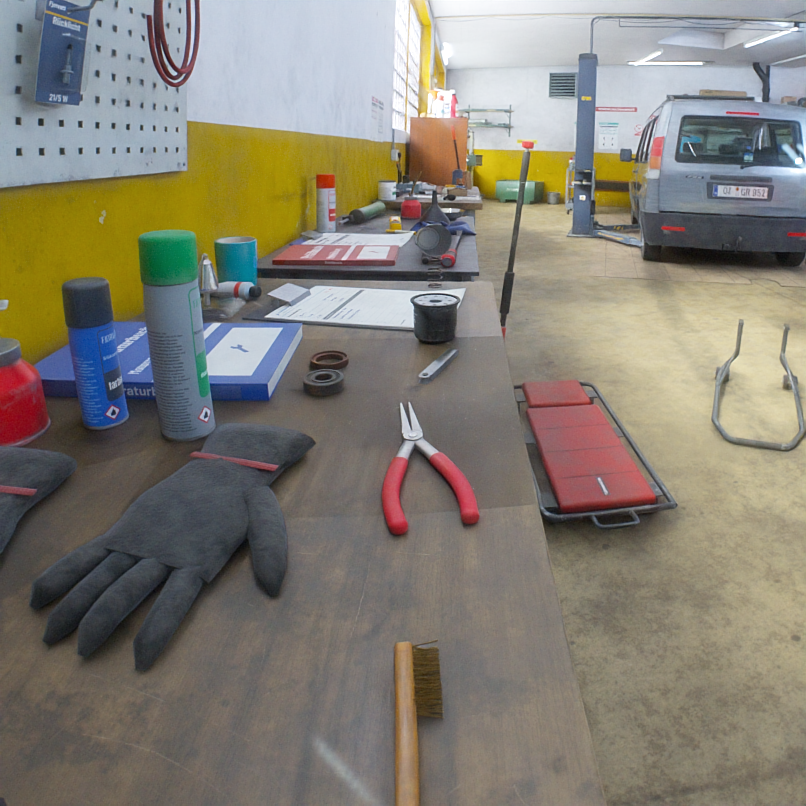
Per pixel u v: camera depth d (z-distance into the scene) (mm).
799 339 3199
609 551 1387
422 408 549
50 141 563
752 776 719
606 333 3314
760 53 8957
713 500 1618
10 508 289
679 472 1790
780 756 752
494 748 196
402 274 1234
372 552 329
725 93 10093
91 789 145
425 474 429
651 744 804
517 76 11932
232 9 1099
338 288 1001
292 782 169
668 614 1147
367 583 300
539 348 3027
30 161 530
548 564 327
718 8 6400
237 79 1161
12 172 501
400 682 218
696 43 8787
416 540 345
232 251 947
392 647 252
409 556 328
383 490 389
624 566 1325
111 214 716
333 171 2132
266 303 891
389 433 493
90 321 427
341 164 2270
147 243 414
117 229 732
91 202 667
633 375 2665
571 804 169
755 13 6473
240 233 1216
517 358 2866
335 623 265
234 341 649
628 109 11166
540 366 2764
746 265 5524
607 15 6998
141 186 796
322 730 197
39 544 281
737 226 4943
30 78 519
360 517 365
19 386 391
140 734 176
